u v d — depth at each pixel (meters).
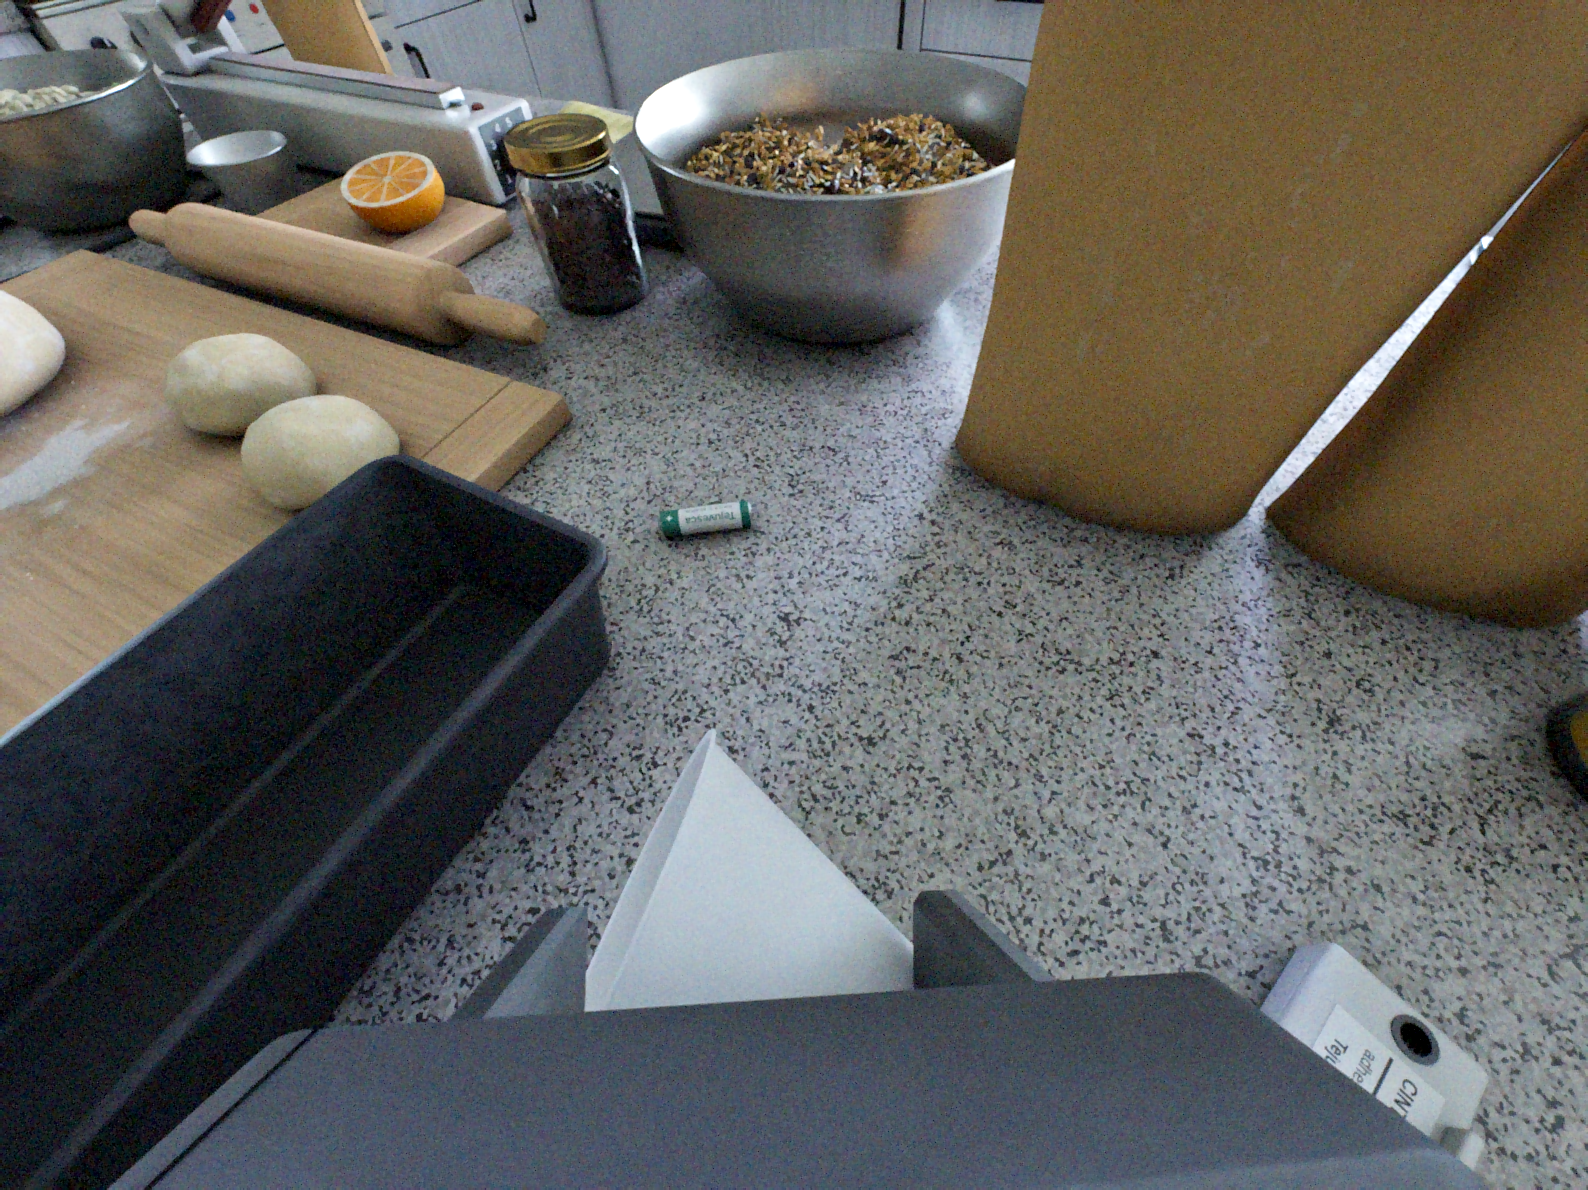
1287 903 0.222
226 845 0.241
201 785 0.238
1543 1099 0.189
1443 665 0.277
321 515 0.248
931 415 0.388
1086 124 0.217
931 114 0.465
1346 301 0.220
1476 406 0.236
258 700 0.247
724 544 0.328
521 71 2.128
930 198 0.315
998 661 0.283
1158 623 0.293
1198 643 0.286
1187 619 0.294
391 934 0.217
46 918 0.209
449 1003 0.209
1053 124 0.225
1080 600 0.302
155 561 0.303
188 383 0.328
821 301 0.366
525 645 0.207
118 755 0.213
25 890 0.202
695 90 0.434
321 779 0.256
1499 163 0.188
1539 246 0.207
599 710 0.273
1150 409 0.263
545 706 0.245
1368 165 0.193
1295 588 0.304
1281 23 0.177
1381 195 0.197
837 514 0.339
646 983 0.090
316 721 0.269
